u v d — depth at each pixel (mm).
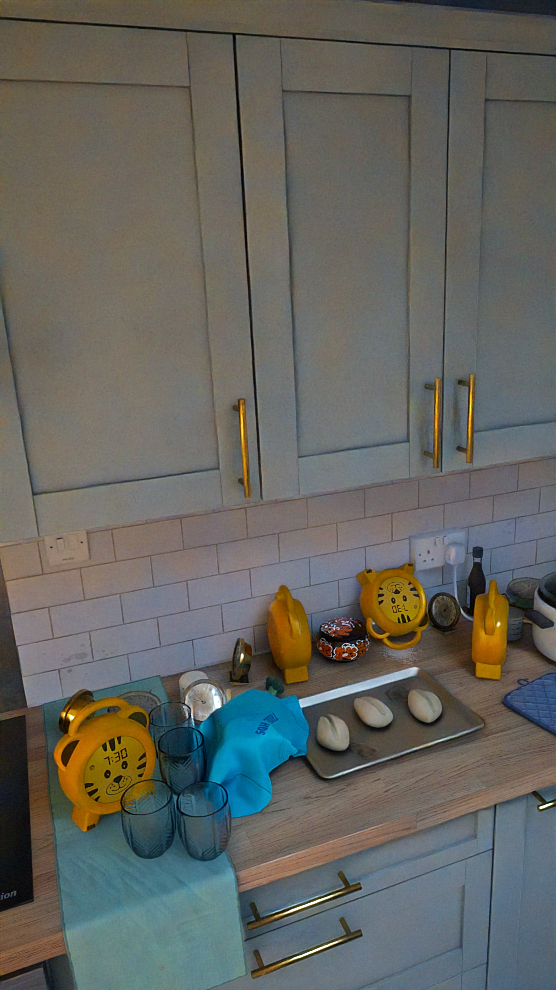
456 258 1262
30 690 1533
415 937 1343
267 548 1647
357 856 1233
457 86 1178
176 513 1203
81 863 1117
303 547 1680
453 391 1334
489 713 1442
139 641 1594
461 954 1393
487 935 1406
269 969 1160
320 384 1242
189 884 1064
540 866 1420
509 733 1377
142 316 1104
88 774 1156
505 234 1293
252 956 1197
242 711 1336
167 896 1048
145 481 1168
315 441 1268
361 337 1246
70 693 1568
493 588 1541
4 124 971
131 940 1040
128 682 1610
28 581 1468
